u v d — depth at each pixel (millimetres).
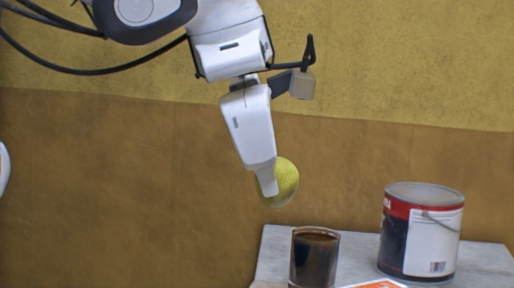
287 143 1908
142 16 954
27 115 1927
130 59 1891
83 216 1964
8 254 1991
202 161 1925
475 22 1837
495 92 1863
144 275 1982
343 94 1881
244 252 1959
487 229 1921
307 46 1011
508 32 1837
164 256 1971
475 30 1841
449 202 1612
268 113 948
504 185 1900
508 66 1851
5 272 2000
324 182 1920
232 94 1001
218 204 1942
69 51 1895
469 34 1843
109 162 1937
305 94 994
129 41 971
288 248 1784
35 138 1936
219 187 1934
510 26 1835
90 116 1919
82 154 1937
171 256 1970
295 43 1866
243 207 1940
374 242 1863
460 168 1898
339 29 1856
